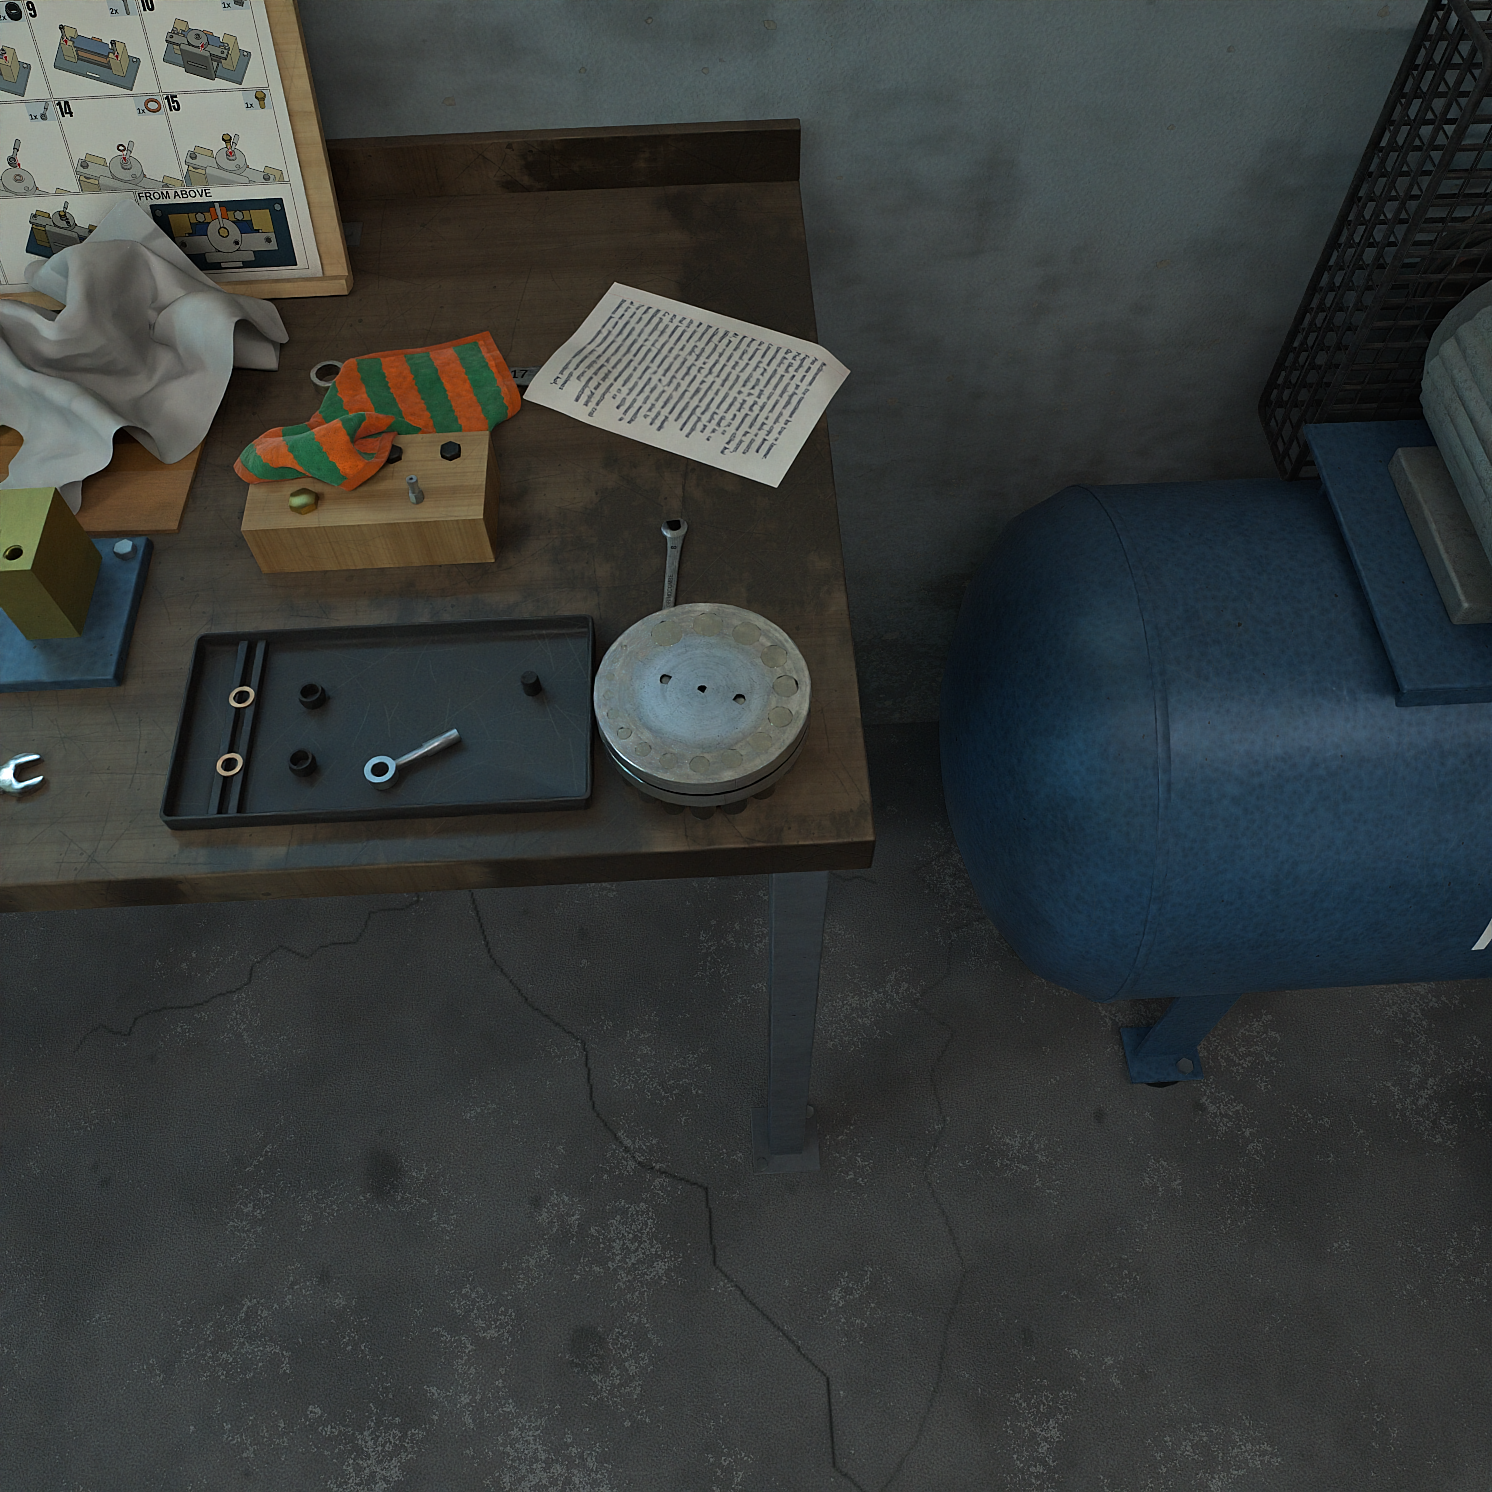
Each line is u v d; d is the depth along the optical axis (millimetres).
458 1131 1590
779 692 773
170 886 783
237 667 839
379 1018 1666
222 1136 1589
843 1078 1620
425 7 980
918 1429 1416
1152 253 1209
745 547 900
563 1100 1609
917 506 1493
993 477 1458
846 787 800
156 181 984
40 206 990
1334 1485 1382
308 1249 1520
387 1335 1470
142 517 915
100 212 995
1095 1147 1572
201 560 899
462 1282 1499
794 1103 1382
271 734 821
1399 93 976
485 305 1032
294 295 1029
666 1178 1559
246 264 1024
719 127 1068
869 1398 1432
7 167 973
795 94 1057
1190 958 1121
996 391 1348
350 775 805
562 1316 1480
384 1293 1494
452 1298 1490
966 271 1216
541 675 842
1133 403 1372
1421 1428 1409
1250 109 1088
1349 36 1036
